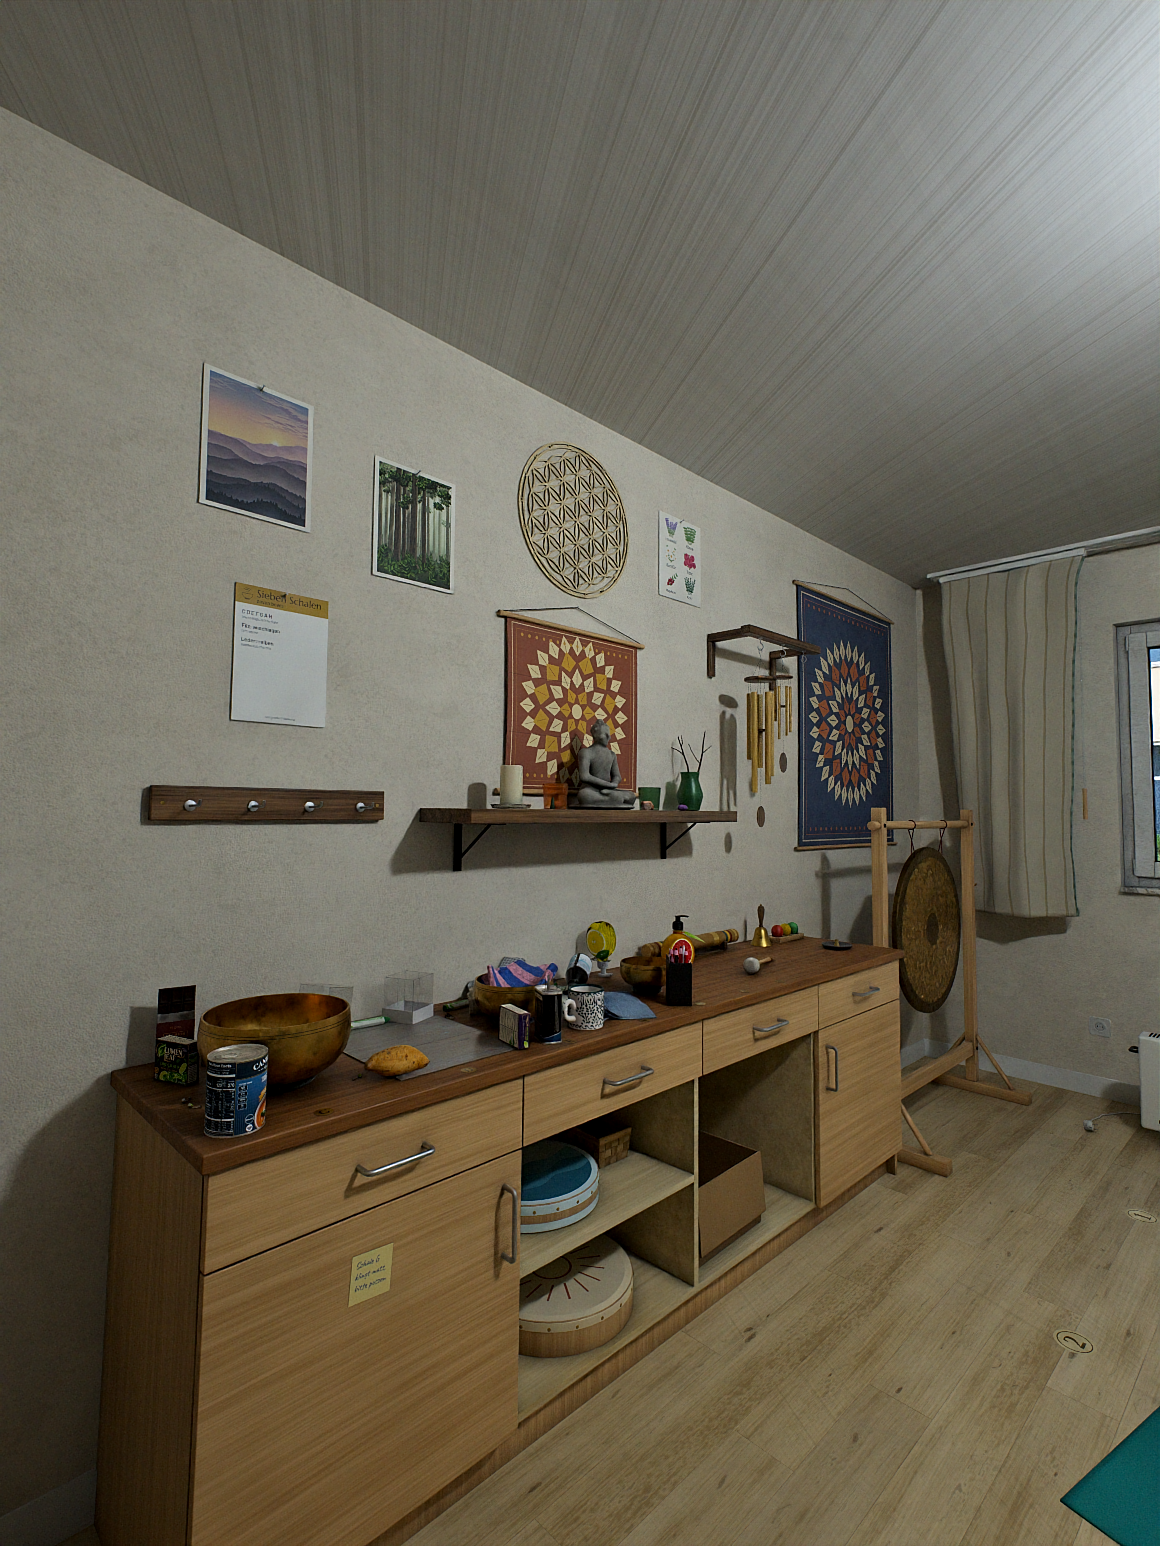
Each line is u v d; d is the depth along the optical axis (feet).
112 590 4.840
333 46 4.147
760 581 10.244
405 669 6.321
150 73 4.317
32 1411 4.419
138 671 4.926
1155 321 6.375
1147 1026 11.252
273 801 5.436
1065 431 8.195
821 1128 7.708
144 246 5.050
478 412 6.961
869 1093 8.478
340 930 5.835
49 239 4.679
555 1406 5.317
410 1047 4.702
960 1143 9.904
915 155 4.788
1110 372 7.105
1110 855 11.671
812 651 9.823
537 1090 5.089
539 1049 5.207
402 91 4.396
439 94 4.411
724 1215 6.793
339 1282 4.073
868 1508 4.726
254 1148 3.749
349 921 5.889
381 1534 4.373
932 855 11.001
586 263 5.742
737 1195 6.972
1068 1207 8.343
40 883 4.522
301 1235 3.939
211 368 5.306
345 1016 4.548
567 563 7.694
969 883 11.908
